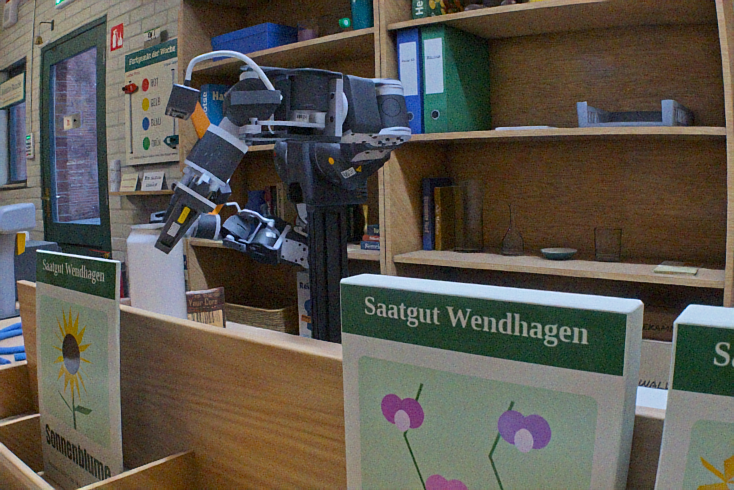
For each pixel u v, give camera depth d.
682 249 1.696
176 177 3.150
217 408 0.241
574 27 1.765
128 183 3.276
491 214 2.075
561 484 0.141
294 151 1.207
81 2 3.659
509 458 0.149
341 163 1.034
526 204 1.993
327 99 0.784
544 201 1.953
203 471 0.254
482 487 0.155
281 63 2.389
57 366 0.267
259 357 0.222
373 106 0.820
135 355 0.276
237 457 0.238
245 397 0.230
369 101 0.816
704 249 1.654
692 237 1.673
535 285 2.007
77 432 0.257
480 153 2.072
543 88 1.904
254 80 0.717
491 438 0.152
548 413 0.142
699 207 1.650
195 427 0.253
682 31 1.602
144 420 0.279
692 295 1.690
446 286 0.161
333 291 1.238
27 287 0.350
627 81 1.734
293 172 1.223
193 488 0.256
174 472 0.248
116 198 3.540
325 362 0.202
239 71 2.525
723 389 0.112
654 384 1.536
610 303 0.134
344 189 1.174
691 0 1.335
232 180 2.718
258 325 2.453
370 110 0.815
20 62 4.489
